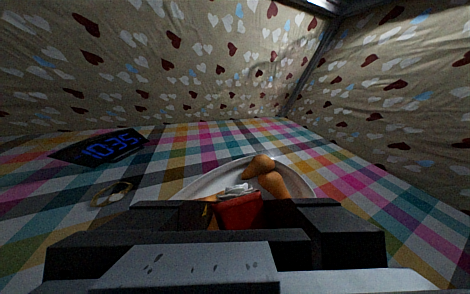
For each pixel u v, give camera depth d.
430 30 0.232
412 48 0.256
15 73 0.253
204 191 0.236
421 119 0.269
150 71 0.326
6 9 0.191
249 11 0.284
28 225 0.175
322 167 0.343
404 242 0.194
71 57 0.258
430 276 0.161
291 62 0.440
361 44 0.328
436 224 0.224
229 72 0.398
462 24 0.204
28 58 0.241
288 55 0.412
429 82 0.247
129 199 0.220
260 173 0.238
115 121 0.423
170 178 0.268
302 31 0.359
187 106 0.464
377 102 0.329
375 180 0.314
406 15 0.252
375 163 0.370
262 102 0.582
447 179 0.258
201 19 0.270
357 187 0.288
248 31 0.317
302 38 0.377
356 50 0.341
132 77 0.325
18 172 0.251
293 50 0.402
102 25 0.234
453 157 0.244
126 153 0.330
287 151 0.402
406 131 0.294
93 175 0.259
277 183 0.216
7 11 0.193
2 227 0.171
